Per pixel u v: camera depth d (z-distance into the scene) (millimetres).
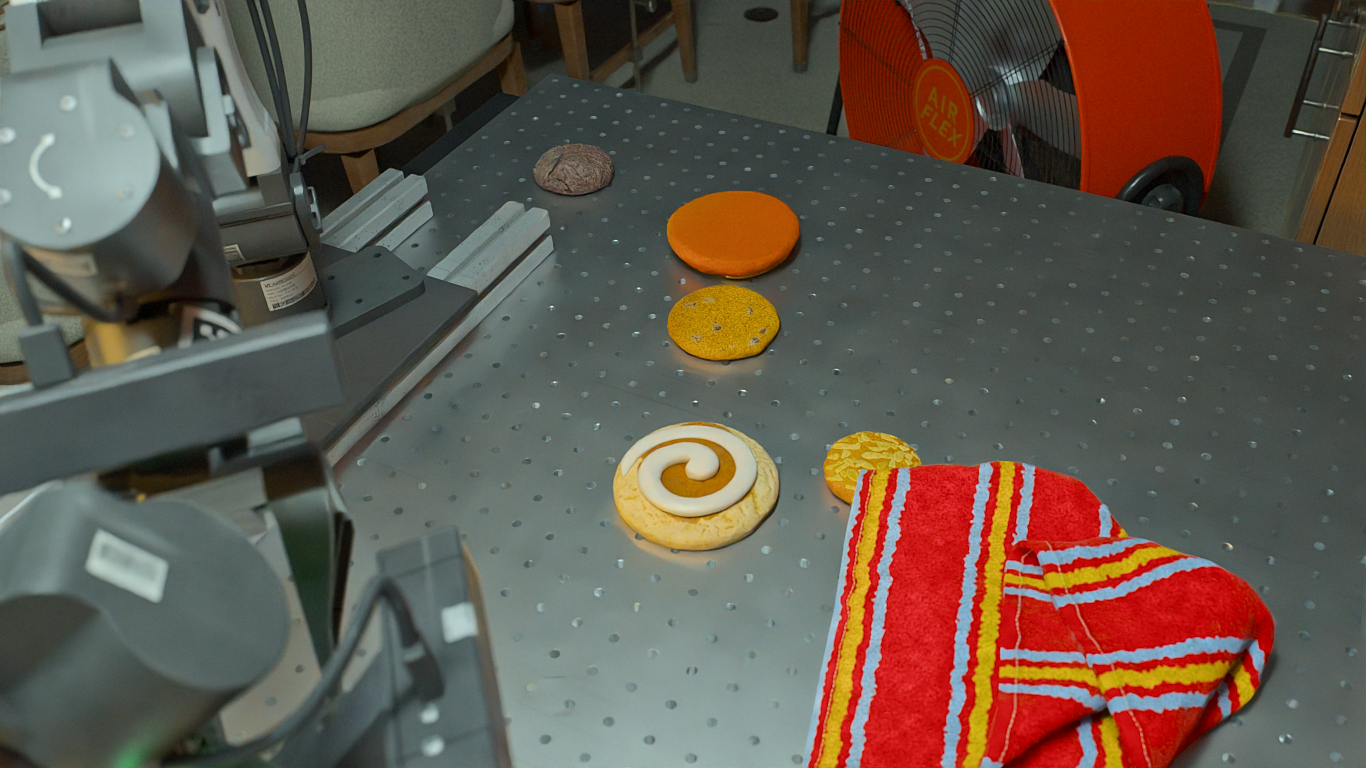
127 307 414
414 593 386
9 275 337
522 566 739
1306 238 1301
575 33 2314
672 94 2757
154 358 359
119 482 395
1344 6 1206
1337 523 739
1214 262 947
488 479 797
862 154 1090
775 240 953
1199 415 817
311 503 409
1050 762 594
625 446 815
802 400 843
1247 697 637
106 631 282
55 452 340
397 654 361
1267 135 2529
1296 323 887
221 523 328
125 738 297
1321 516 745
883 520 723
